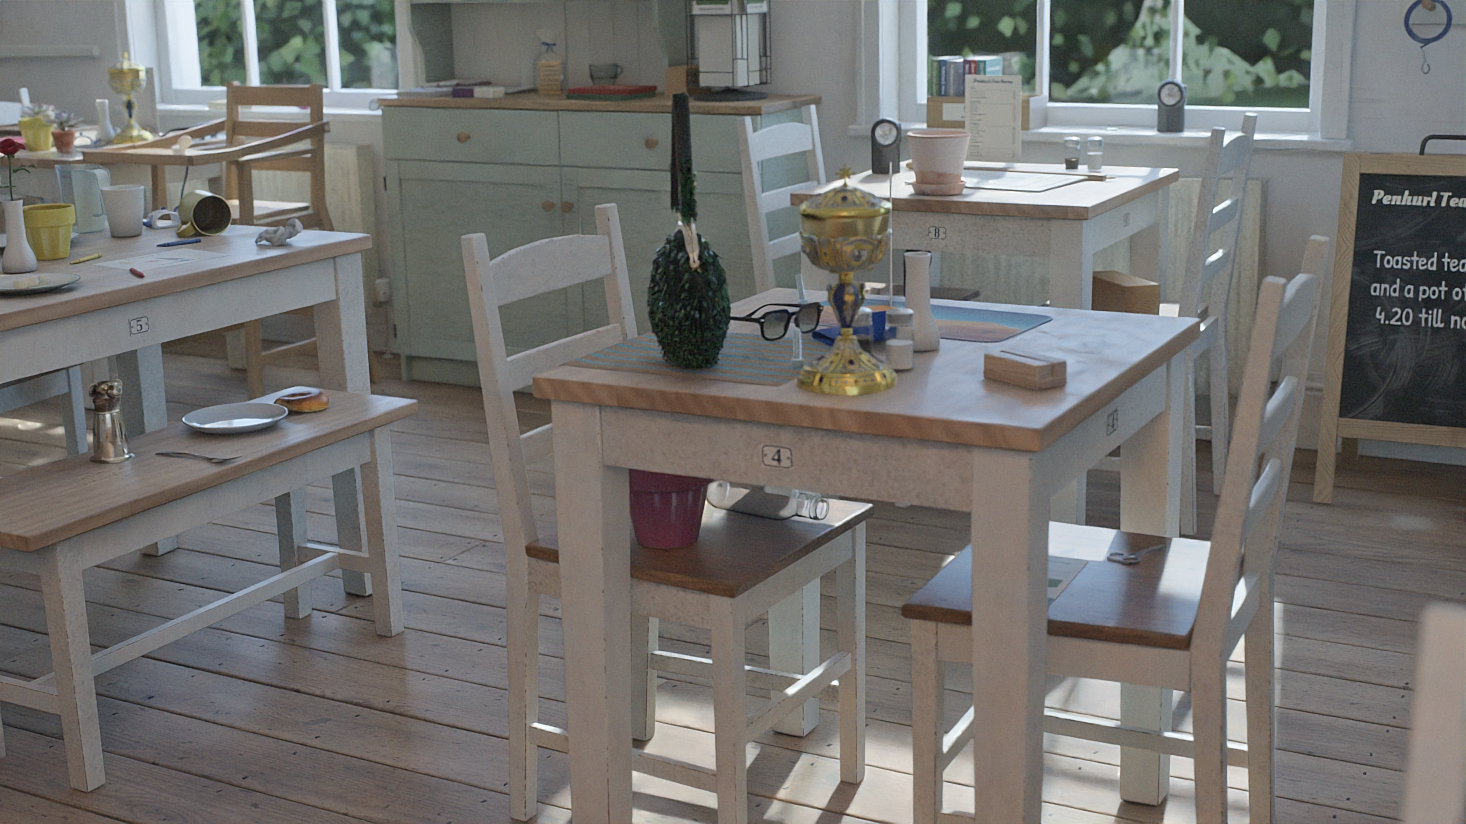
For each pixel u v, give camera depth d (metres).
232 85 5.692
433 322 5.702
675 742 3.119
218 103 6.367
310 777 3.017
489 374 2.680
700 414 2.329
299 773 3.033
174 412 5.493
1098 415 2.388
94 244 3.686
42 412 5.530
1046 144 4.987
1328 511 4.283
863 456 2.260
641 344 2.615
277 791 2.971
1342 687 3.278
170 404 5.595
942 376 2.382
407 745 3.132
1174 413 2.691
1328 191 4.653
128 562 4.124
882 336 2.585
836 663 2.851
